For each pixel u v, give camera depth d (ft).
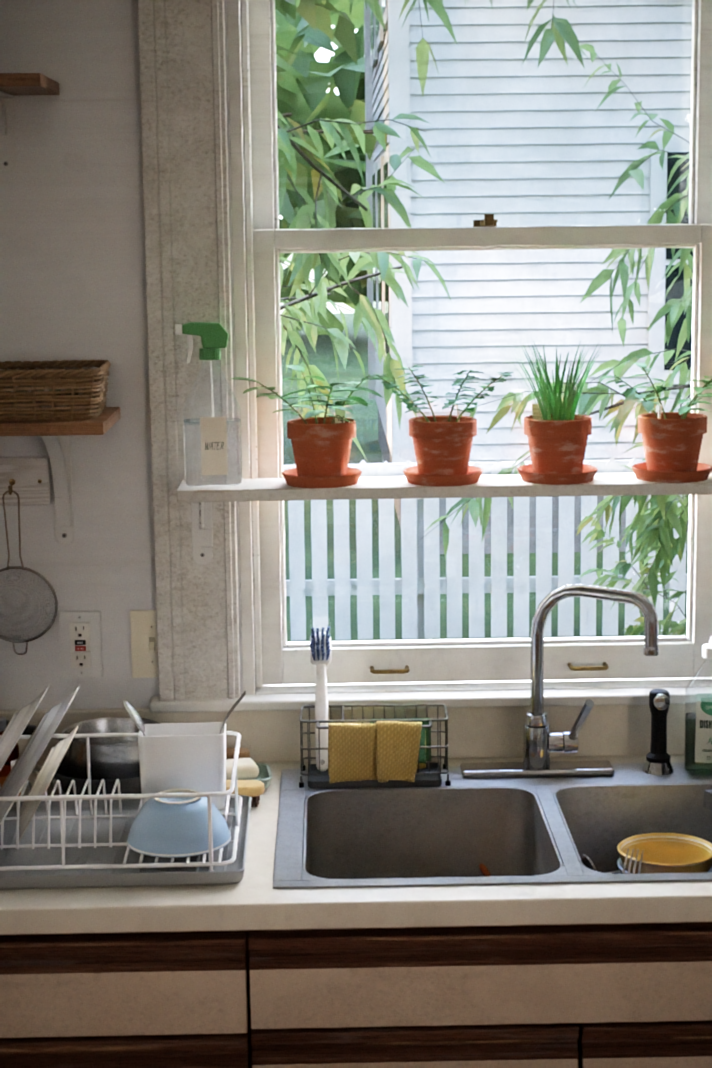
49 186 9.675
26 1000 8.174
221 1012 8.198
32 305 9.777
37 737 8.473
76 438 9.899
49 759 8.601
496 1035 8.219
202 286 9.716
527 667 10.309
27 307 9.778
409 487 9.499
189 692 10.083
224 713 10.102
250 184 9.781
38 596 10.040
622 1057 8.260
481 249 9.961
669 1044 8.286
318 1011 8.204
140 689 10.136
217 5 9.464
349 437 9.533
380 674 10.302
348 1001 8.199
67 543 9.982
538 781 9.708
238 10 9.544
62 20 9.535
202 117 9.570
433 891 8.172
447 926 8.082
